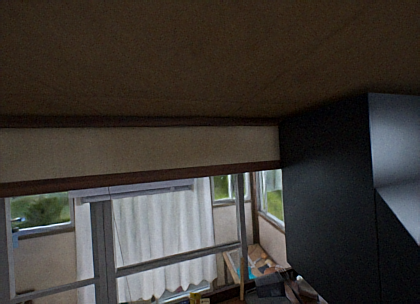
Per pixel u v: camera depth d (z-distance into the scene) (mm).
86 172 519
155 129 582
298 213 632
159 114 539
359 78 343
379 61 276
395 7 168
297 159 620
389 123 399
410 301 327
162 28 177
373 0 158
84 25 167
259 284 834
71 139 509
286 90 387
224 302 852
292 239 677
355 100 406
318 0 154
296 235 651
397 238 342
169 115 560
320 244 538
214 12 161
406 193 387
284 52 234
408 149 419
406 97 421
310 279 591
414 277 319
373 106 383
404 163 413
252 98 433
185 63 247
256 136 700
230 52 227
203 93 375
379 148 386
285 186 702
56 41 187
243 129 683
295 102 493
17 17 153
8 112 427
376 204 375
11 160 467
